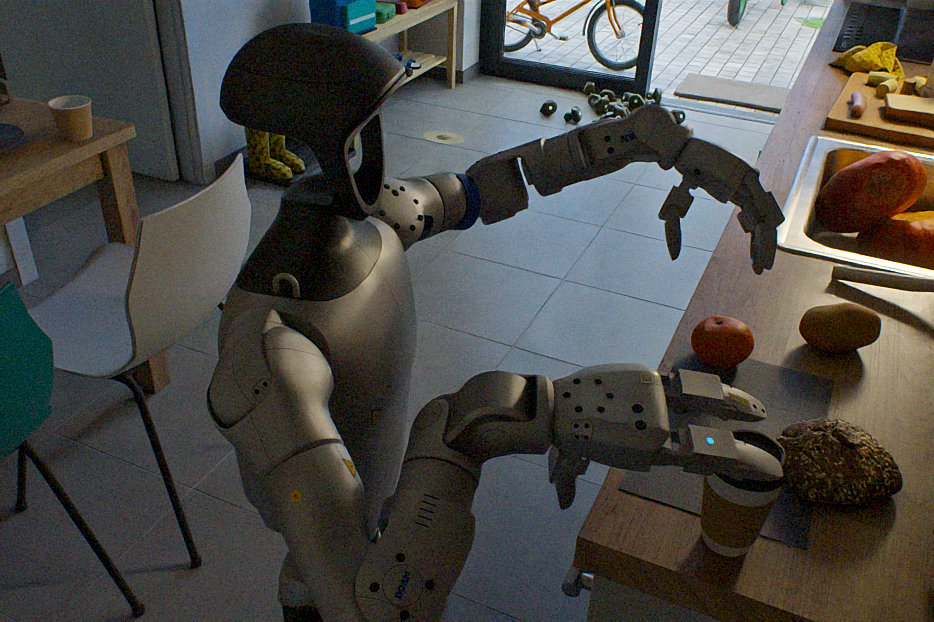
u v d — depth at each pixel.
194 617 1.770
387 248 0.797
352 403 0.721
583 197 3.553
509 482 2.133
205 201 1.632
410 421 2.317
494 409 0.628
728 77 5.014
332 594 0.569
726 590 0.737
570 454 0.671
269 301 0.691
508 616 1.801
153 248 1.554
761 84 4.844
